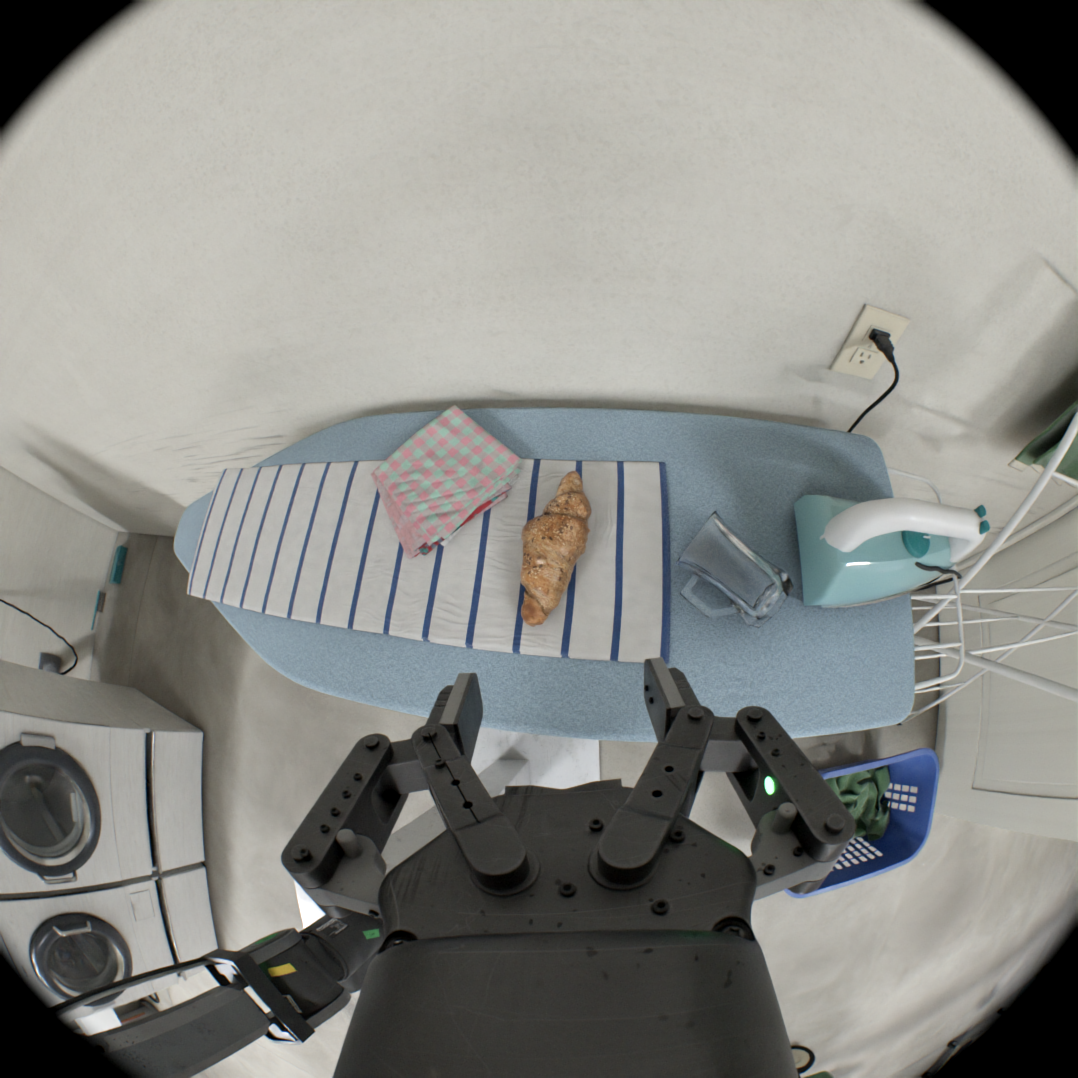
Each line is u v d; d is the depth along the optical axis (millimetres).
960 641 319
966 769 642
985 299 184
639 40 115
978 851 573
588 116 188
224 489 541
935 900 565
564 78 157
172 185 185
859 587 310
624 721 360
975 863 551
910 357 316
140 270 272
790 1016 534
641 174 233
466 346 465
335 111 171
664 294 355
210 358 464
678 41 108
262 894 1016
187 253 276
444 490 455
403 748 119
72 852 419
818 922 727
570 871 67
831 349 359
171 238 248
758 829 72
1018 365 220
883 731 945
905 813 703
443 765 97
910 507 240
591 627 393
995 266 142
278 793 1181
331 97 157
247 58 91
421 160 232
